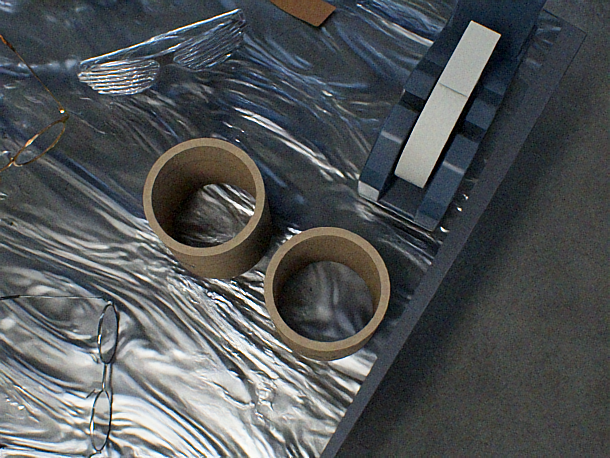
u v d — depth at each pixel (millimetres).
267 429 709
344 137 761
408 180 687
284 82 774
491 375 1542
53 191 760
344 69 775
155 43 756
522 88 765
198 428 711
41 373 725
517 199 1611
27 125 775
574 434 1513
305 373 718
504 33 734
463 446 1517
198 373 721
